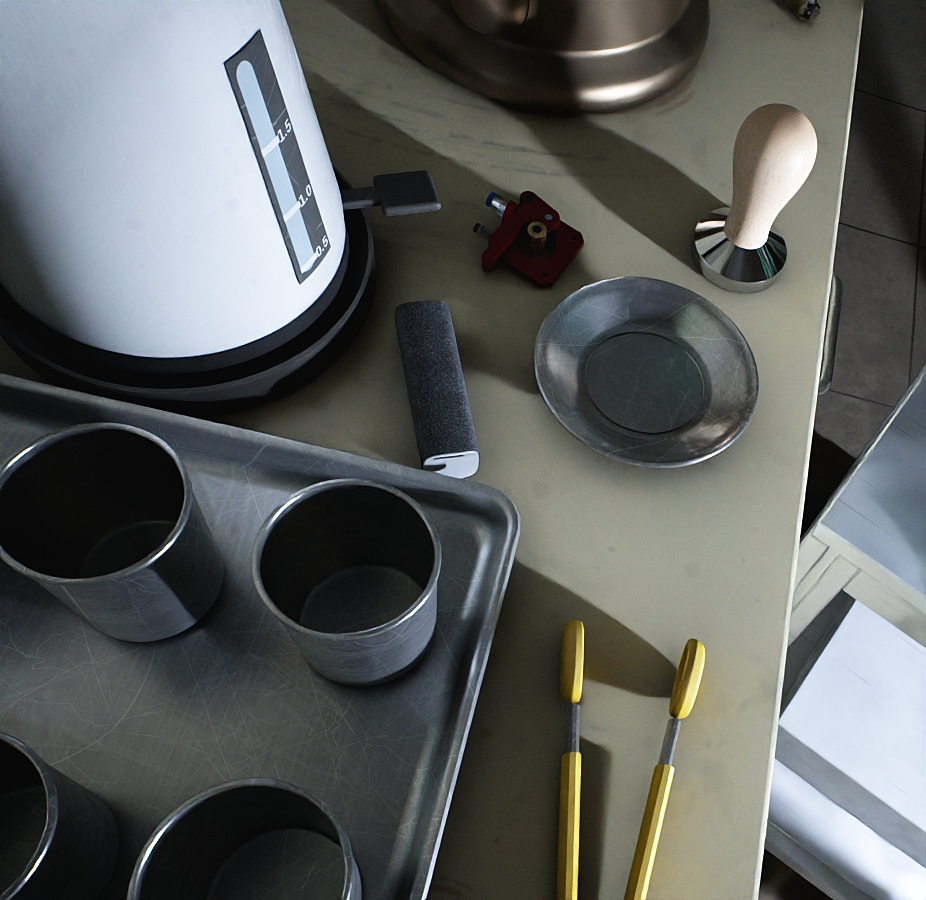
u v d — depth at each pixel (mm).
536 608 445
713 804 424
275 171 383
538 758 416
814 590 644
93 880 340
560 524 467
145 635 387
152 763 380
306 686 406
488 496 444
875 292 1756
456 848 393
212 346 424
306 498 364
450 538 450
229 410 449
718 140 608
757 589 476
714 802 425
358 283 474
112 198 348
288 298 431
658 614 458
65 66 309
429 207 482
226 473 438
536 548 458
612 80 577
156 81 323
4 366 437
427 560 397
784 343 548
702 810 422
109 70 313
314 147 411
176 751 384
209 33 326
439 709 414
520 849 398
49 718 378
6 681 381
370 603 423
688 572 471
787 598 477
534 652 436
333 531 396
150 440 358
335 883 372
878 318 1730
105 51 309
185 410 439
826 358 684
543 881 395
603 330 516
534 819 404
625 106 593
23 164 333
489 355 500
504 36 543
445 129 560
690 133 605
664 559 471
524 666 432
